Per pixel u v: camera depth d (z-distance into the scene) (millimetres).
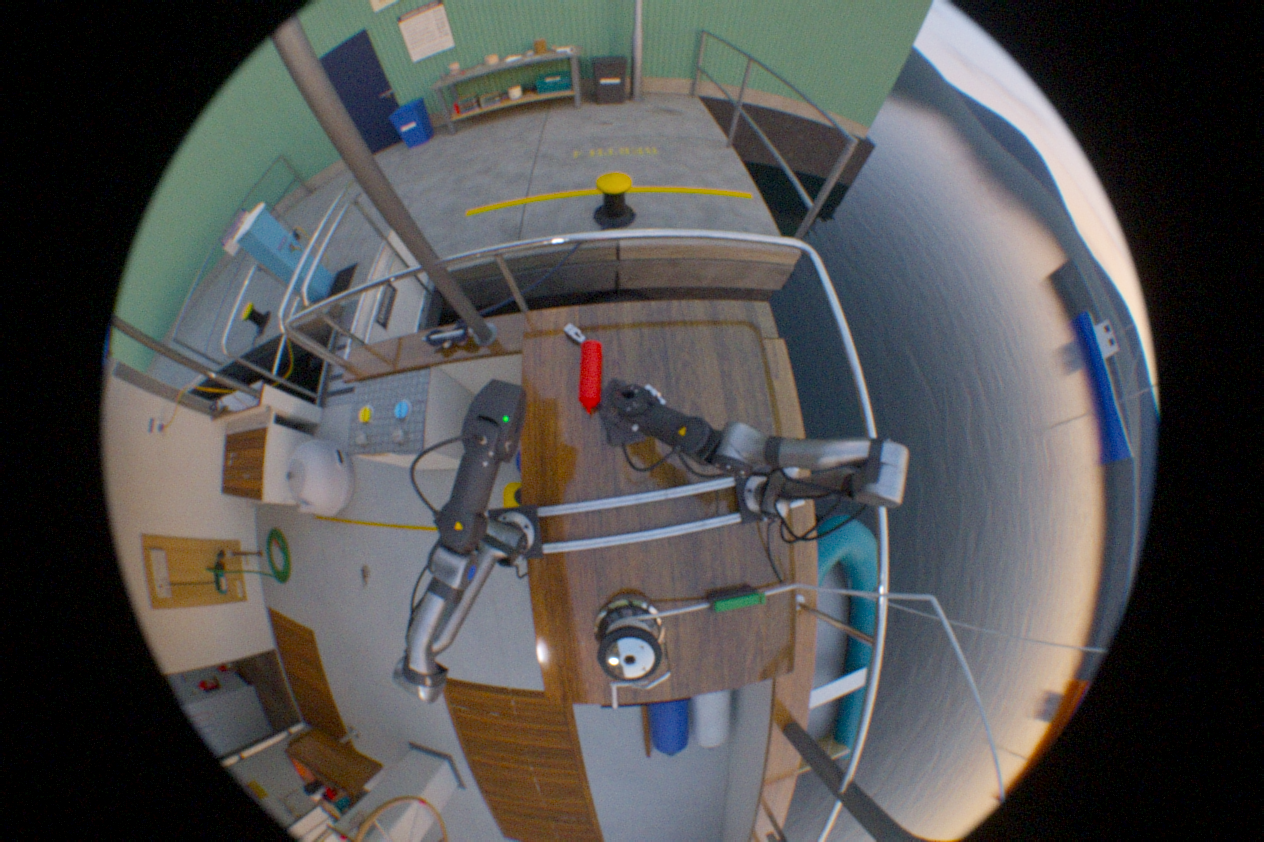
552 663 675
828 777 421
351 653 1265
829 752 1693
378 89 1593
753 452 428
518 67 2098
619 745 1228
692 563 745
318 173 2325
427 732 1164
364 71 1204
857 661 2027
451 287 781
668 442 557
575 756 1196
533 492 782
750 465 449
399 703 1206
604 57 2022
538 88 2225
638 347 875
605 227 1962
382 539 1486
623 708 1301
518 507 746
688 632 701
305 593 1335
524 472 793
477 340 1094
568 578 733
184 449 687
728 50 1953
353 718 1096
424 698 300
